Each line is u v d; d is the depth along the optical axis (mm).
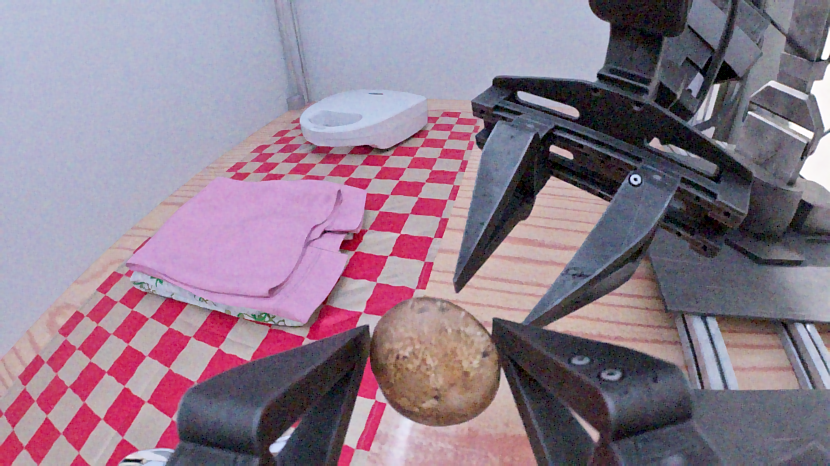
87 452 197
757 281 261
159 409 243
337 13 783
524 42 721
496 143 146
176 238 387
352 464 216
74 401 236
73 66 334
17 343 288
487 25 720
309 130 602
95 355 285
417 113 645
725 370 204
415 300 112
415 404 103
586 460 71
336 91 935
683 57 169
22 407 217
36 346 287
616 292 325
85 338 304
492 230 142
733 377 197
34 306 321
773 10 889
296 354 85
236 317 333
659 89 146
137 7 409
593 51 682
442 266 378
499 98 179
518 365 103
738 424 163
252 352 298
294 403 65
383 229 437
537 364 81
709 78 148
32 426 203
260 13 718
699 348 229
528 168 162
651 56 126
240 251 369
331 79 914
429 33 768
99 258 434
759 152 293
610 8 120
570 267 114
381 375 108
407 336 104
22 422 204
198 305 336
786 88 233
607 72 140
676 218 134
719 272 280
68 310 341
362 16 776
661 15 104
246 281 317
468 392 98
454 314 107
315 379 77
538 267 365
